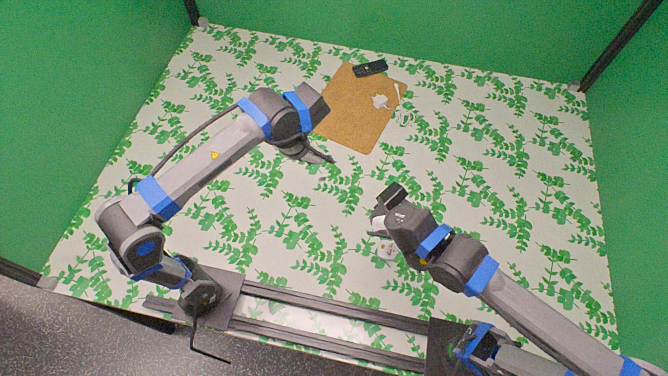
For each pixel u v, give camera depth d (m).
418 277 0.977
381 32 1.302
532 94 1.296
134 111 1.193
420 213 0.564
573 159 1.169
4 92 0.777
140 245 0.518
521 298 0.519
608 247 1.020
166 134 1.175
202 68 1.316
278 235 1.023
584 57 1.220
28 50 0.809
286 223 1.040
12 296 1.723
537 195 1.104
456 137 1.199
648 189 0.917
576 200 1.099
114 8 1.024
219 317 0.881
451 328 0.883
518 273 0.989
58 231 0.989
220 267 0.976
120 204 0.528
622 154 1.040
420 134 1.201
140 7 1.124
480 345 0.722
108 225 0.521
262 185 1.096
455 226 1.049
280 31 1.391
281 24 1.363
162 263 0.638
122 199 0.540
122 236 0.510
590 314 0.942
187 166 0.549
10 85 0.786
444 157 1.160
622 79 1.109
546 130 1.222
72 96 0.946
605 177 1.095
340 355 0.882
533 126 1.228
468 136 1.202
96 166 1.077
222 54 1.352
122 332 1.661
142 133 1.175
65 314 1.691
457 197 1.094
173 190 0.534
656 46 0.992
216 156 0.554
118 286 0.946
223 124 1.200
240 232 1.024
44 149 0.897
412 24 1.251
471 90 1.298
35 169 0.884
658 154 0.908
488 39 1.238
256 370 1.602
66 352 1.617
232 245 1.006
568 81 1.310
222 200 1.069
